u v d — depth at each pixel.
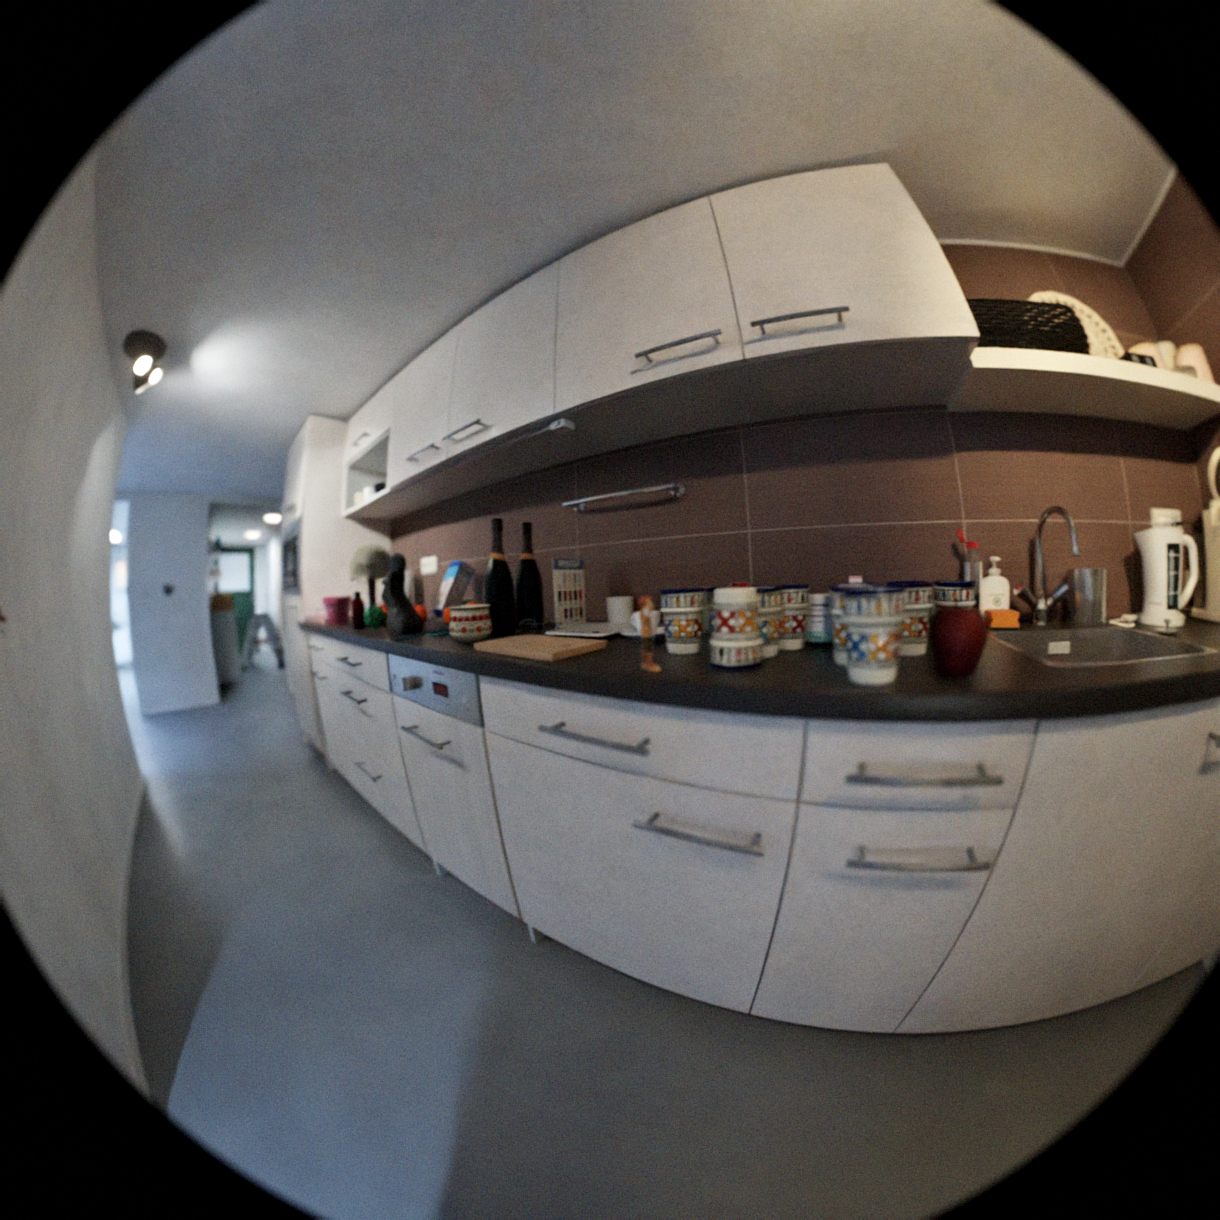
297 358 1.087
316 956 0.522
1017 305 0.400
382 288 0.885
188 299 0.467
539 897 0.712
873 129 0.321
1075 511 0.538
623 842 0.579
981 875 0.284
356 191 0.466
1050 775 0.250
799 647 0.650
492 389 1.059
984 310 0.454
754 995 0.452
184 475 1.676
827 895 0.402
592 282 0.853
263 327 0.813
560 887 0.671
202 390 0.955
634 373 0.805
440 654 0.778
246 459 1.860
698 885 0.508
